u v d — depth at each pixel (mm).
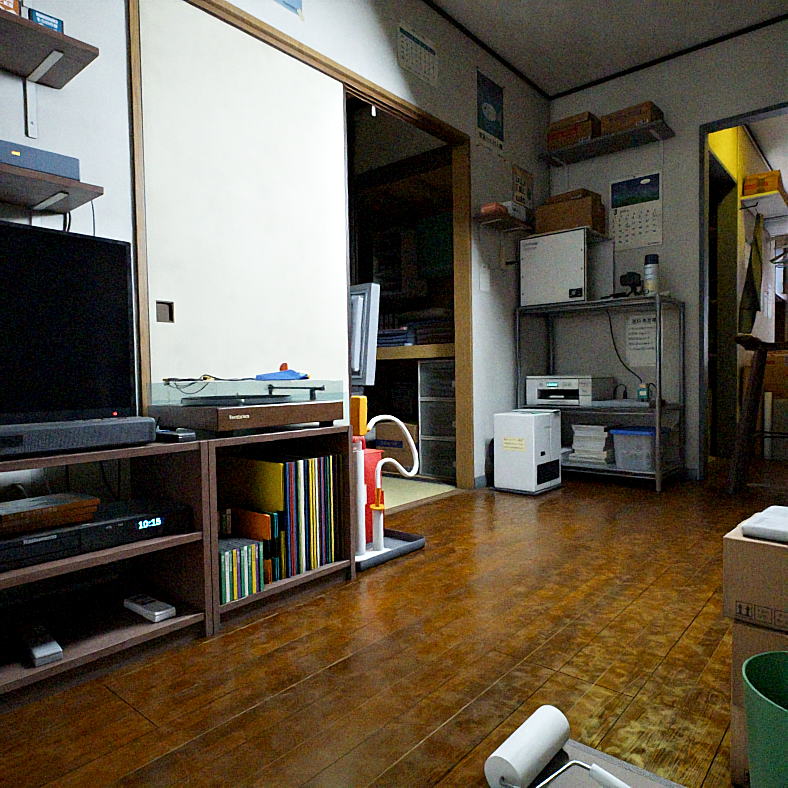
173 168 1756
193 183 1807
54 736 979
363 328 2980
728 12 2808
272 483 1571
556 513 2476
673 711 1021
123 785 858
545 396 3303
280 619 1438
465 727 985
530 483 2845
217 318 1877
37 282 1253
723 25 2913
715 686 1099
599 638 1306
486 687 1110
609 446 3167
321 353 2224
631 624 1376
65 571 1114
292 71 2102
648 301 2840
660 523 2285
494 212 2928
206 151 1840
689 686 1101
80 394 1323
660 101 3222
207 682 1145
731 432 3938
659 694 1075
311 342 2185
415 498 2826
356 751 927
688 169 3143
